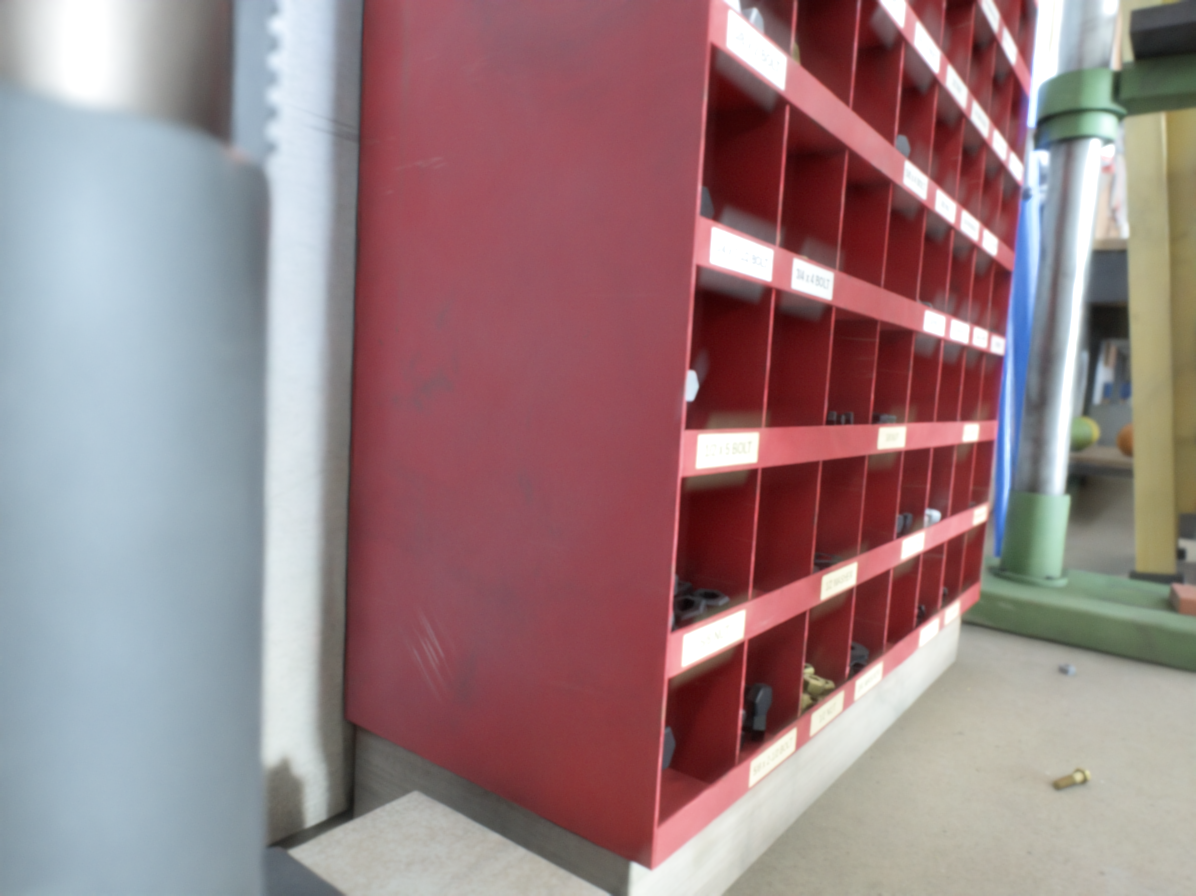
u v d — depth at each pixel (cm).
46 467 14.1
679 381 43.7
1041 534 138.6
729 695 55.0
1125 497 346.6
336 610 62.9
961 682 107.3
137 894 16.0
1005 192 110.4
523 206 50.1
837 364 71.2
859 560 70.2
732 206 53.2
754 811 62.5
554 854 52.2
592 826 48.9
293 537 59.2
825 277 57.4
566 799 50.1
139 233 14.8
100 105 14.1
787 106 50.7
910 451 88.5
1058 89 132.5
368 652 61.8
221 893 18.0
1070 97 131.1
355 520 62.0
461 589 55.1
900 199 73.3
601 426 47.1
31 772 14.5
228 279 16.7
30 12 14.0
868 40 66.9
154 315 15.2
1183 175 165.5
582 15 46.7
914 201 73.7
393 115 57.3
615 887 49.3
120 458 14.9
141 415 15.2
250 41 20.1
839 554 71.9
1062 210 135.1
